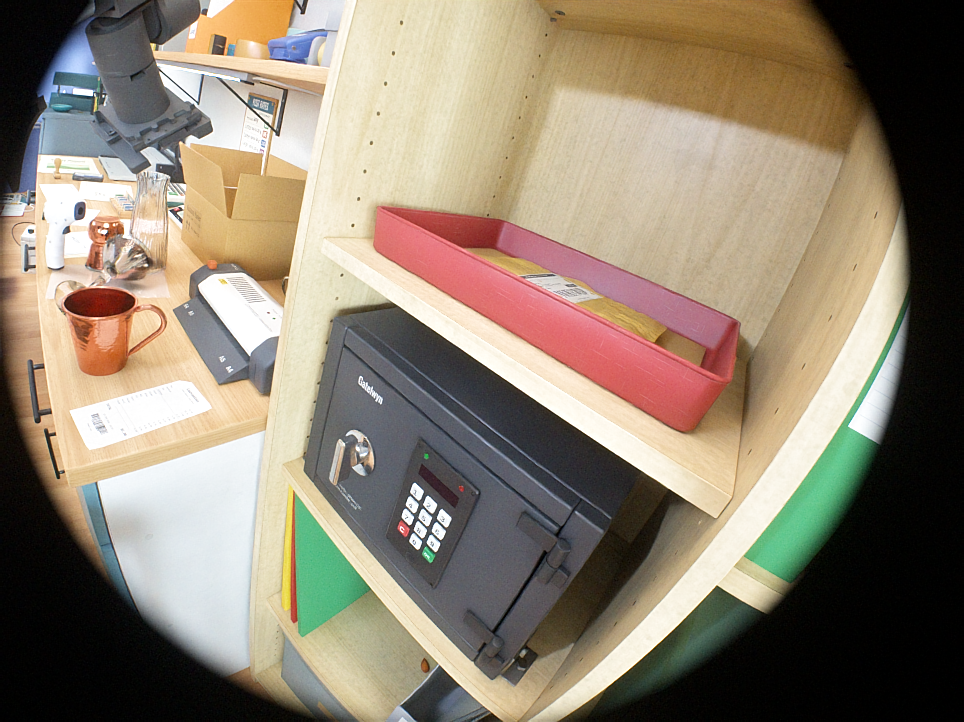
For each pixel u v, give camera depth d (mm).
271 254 917
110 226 716
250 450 551
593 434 259
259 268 908
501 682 351
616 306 442
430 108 474
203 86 1622
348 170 427
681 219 516
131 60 320
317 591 616
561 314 304
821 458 189
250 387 582
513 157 646
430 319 344
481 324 339
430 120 482
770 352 345
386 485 424
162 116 382
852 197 267
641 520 567
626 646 226
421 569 392
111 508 411
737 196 471
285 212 892
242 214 818
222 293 683
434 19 421
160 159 1432
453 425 359
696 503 219
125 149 380
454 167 551
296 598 616
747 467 215
